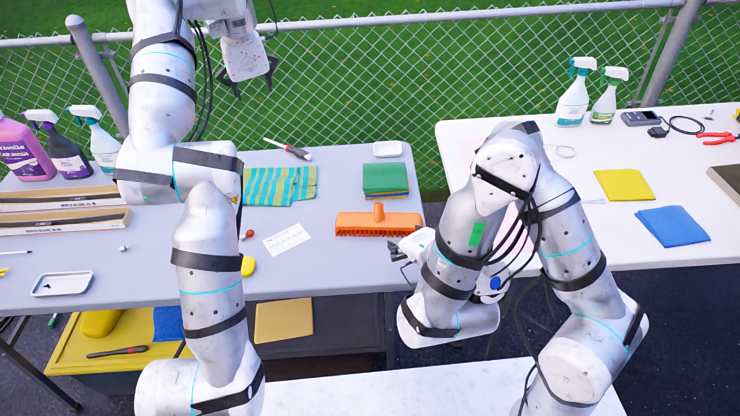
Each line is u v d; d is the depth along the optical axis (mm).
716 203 1419
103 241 1414
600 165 1573
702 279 2100
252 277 1288
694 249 1293
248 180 1580
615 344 799
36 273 1333
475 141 1701
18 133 1508
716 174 1477
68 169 1604
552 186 776
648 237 1332
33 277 1322
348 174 1596
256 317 1688
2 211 1522
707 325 1933
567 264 794
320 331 1646
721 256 1275
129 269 1329
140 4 819
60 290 1279
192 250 721
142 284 1287
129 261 1351
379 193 1476
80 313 1746
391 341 1522
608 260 1278
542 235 793
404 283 1257
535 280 892
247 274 1278
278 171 1604
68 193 1577
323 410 1151
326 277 1277
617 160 1588
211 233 725
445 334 919
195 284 731
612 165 1570
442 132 1753
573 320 851
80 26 1827
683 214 1373
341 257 1327
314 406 1159
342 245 1360
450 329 918
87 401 1810
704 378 1771
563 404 873
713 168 1501
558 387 839
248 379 777
